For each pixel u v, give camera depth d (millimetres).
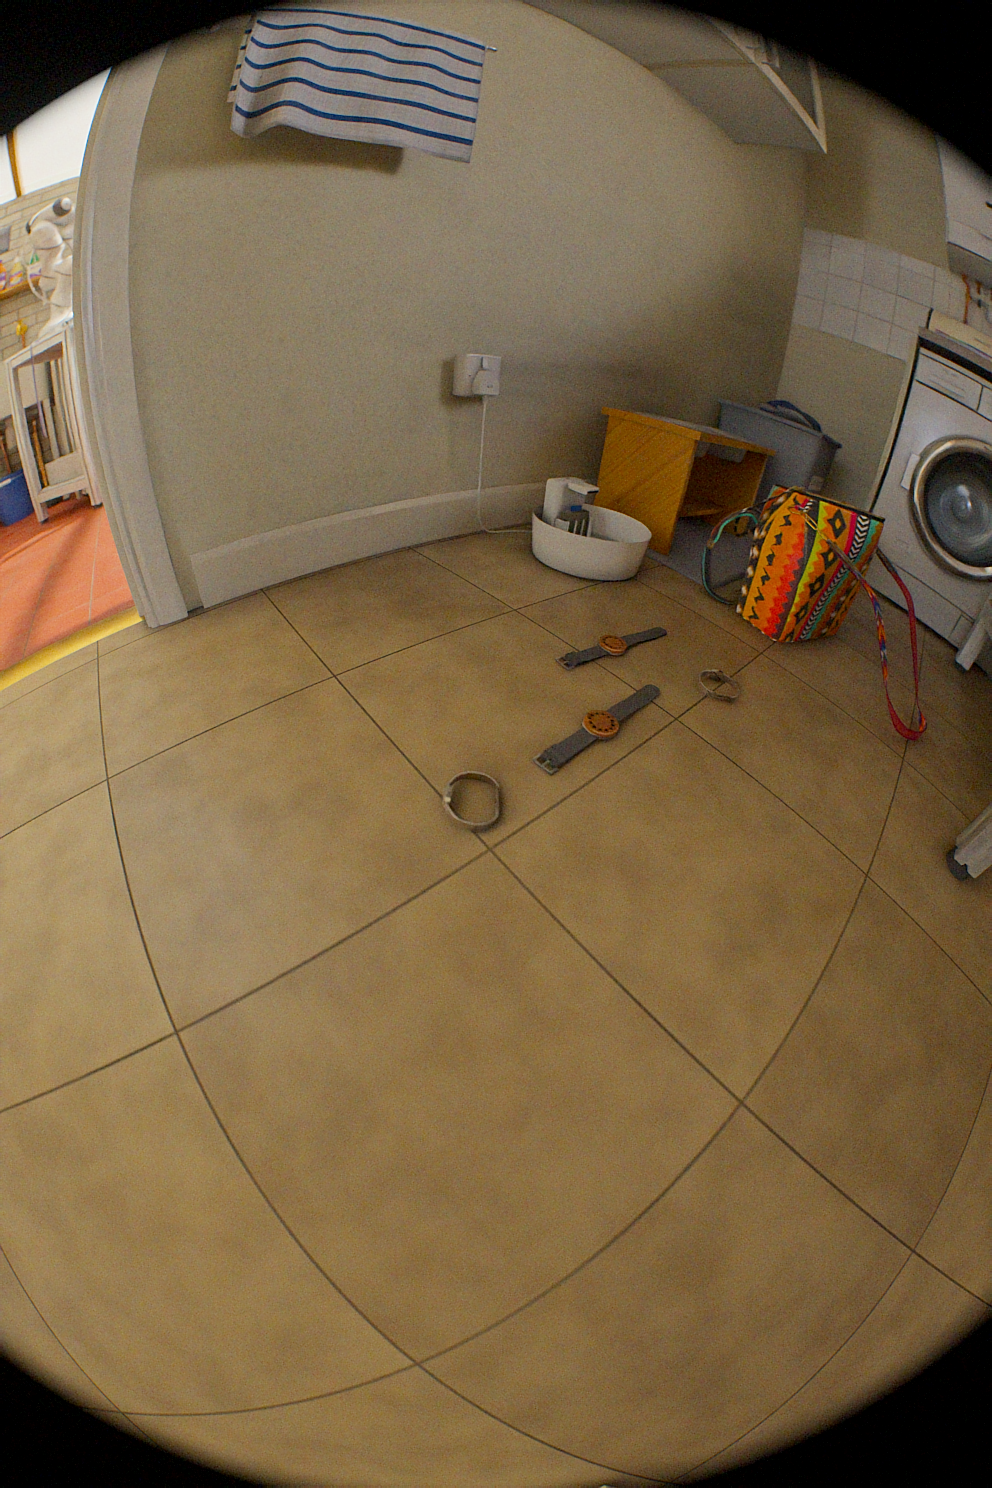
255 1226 168
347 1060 267
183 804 406
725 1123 232
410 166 319
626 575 807
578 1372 92
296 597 700
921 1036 247
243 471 585
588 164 394
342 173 291
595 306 701
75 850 350
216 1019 273
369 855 387
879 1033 261
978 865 338
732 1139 222
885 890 369
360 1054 271
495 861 392
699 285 765
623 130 315
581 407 891
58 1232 103
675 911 362
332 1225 180
